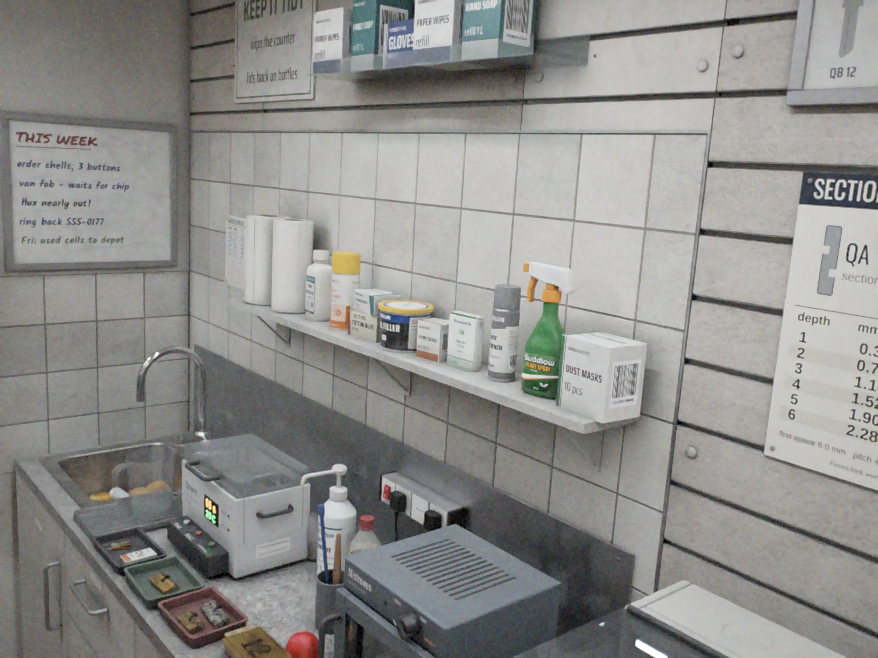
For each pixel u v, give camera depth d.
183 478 1.989
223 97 2.444
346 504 1.810
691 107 1.237
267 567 1.851
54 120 2.381
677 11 1.244
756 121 1.159
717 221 1.218
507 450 1.606
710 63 1.208
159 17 2.527
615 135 1.350
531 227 1.512
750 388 1.197
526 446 1.564
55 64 2.368
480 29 1.423
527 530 1.572
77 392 2.577
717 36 1.196
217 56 2.455
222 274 2.540
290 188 2.179
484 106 1.584
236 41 2.343
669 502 1.321
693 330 1.263
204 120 2.557
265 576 1.842
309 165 2.097
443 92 1.674
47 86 2.365
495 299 1.471
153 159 2.586
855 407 1.079
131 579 1.744
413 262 1.793
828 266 1.092
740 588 1.234
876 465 1.063
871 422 1.064
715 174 1.215
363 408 1.987
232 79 2.391
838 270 1.083
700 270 1.246
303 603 1.739
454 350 1.574
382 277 1.886
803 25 1.085
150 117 2.564
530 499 1.566
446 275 1.710
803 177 1.109
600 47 1.360
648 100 1.297
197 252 2.672
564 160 1.439
